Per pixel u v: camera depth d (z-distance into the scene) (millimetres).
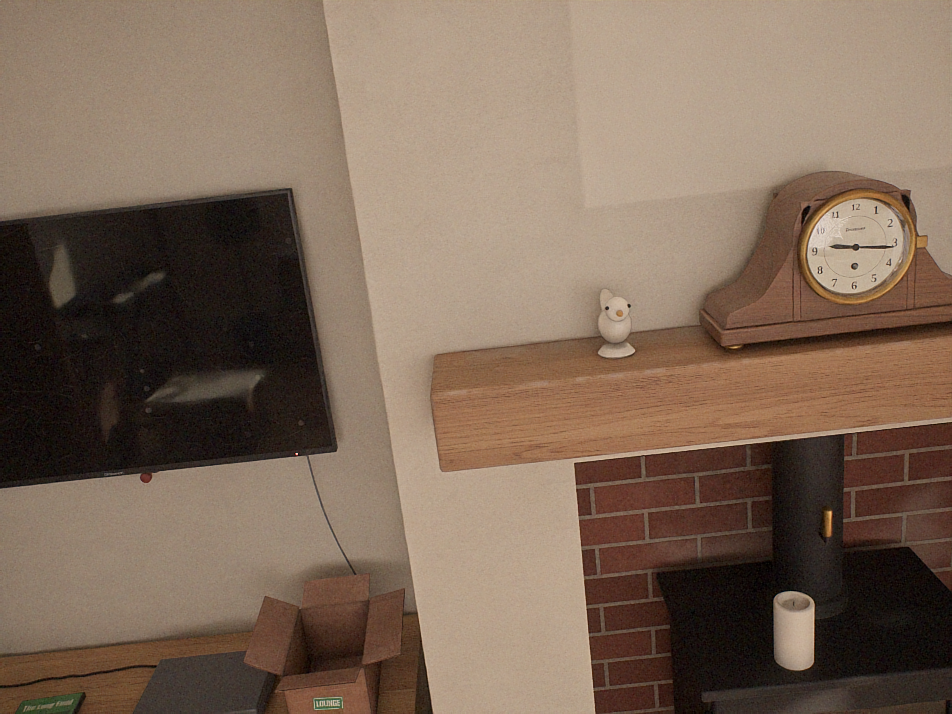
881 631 1607
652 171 1326
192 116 1725
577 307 1390
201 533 2007
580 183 1330
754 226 1354
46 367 1787
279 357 1788
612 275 1375
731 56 1277
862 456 1861
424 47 1267
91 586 2046
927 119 1308
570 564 1532
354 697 1680
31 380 1795
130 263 1723
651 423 1247
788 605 1531
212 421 1829
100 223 1698
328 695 1676
